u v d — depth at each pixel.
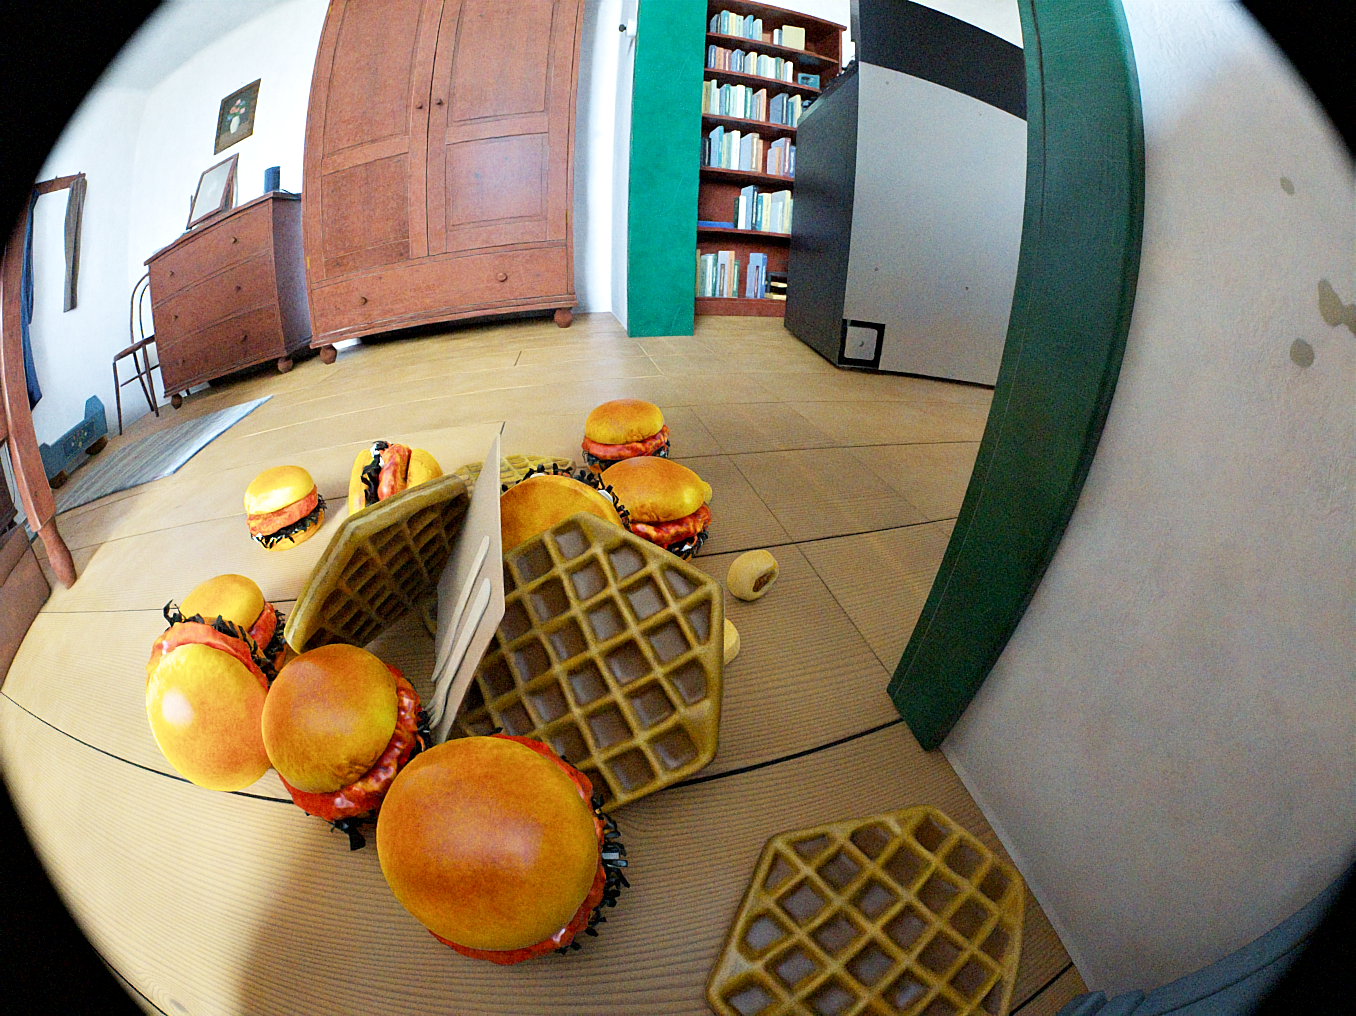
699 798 0.255
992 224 0.981
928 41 0.681
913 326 1.155
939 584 0.264
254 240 1.086
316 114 0.868
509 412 0.841
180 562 0.375
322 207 1.121
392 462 0.355
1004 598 0.210
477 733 0.250
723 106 1.621
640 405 0.602
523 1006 0.129
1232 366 0.083
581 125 1.664
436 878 0.125
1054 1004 0.096
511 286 1.571
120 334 0.978
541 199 1.424
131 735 0.153
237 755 0.159
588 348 1.363
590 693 0.257
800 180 1.398
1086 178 0.112
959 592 0.244
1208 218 0.070
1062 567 0.186
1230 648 0.091
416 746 0.233
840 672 0.347
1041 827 0.180
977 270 1.060
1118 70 0.064
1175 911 0.071
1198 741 0.098
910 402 1.013
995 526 0.214
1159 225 0.095
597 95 1.589
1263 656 0.074
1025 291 0.169
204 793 0.161
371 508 0.235
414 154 1.155
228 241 1.017
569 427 0.772
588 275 2.101
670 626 0.267
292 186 1.289
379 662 0.238
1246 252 0.059
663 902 0.195
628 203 1.296
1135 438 0.138
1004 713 0.223
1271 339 0.062
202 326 1.143
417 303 1.481
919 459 0.720
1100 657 0.161
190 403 1.299
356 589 0.251
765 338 1.606
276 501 0.404
